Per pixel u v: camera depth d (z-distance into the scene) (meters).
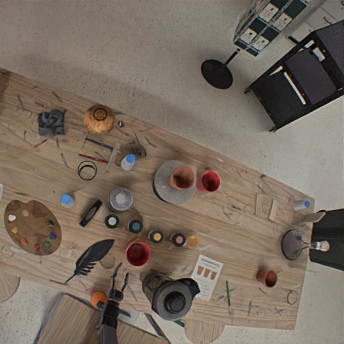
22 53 1.767
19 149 0.951
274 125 2.524
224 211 1.217
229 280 1.146
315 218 1.283
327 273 2.379
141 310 0.979
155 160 1.152
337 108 3.144
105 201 1.035
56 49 1.879
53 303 1.481
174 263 1.076
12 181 0.915
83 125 1.071
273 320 1.182
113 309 0.696
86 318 0.909
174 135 1.214
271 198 1.340
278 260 1.271
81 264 0.941
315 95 1.898
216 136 2.218
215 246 1.160
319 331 2.181
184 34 2.394
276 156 2.431
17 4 1.839
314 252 2.191
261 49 1.772
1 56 1.700
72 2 2.034
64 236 0.946
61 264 0.916
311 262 2.321
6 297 1.037
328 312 2.276
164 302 0.757
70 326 0.879
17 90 0.993
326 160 2.750
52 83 1.809
